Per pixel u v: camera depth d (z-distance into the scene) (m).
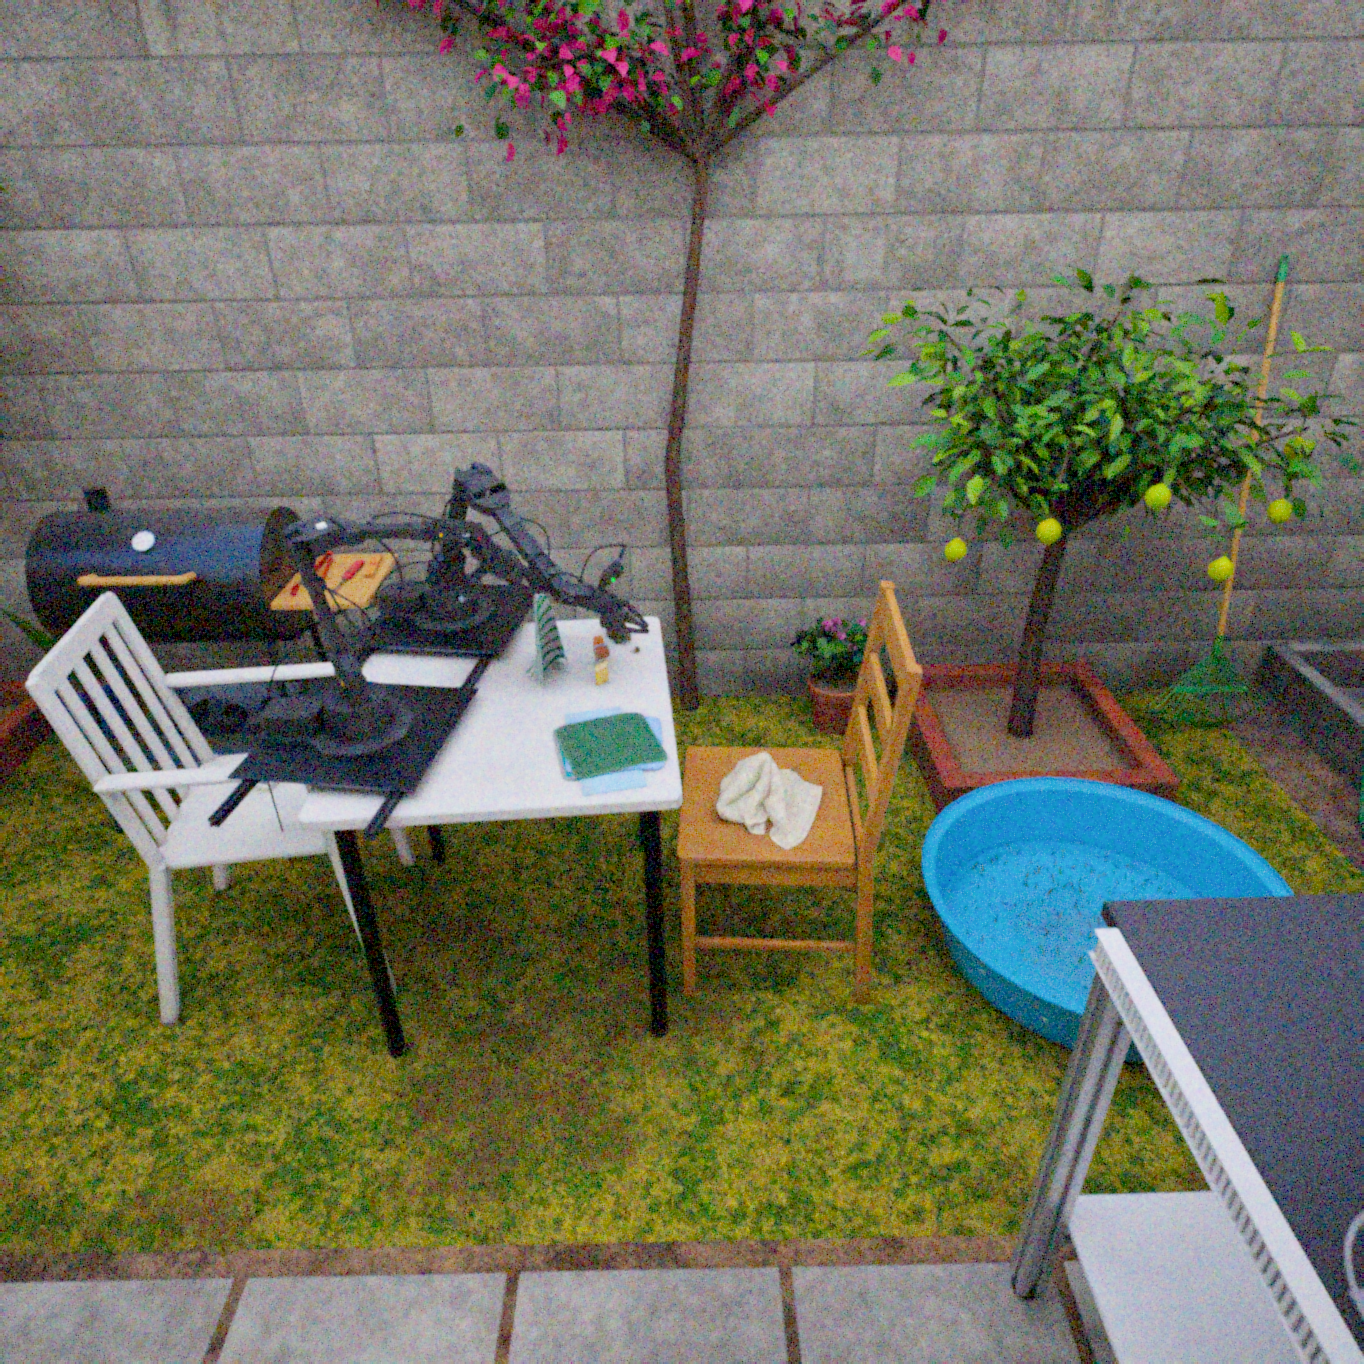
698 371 2.886
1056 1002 1.995
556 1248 1.765
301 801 2.231
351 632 3.326
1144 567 3.233
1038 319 2.822
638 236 2.696
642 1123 1.984
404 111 2.535
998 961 2.352
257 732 2.835
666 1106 2.018
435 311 2.791
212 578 2.484
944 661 3.410
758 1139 1.949
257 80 2.496
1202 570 3.241
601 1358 1.603
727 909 2.527
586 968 2.334
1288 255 2.741
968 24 2.452
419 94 2.516
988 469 2.718
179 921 2.517
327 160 2.591
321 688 2.102
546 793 1.799
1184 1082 1.030
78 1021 2.236
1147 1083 2.050
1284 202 2.671
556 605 3.279
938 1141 1.939
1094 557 3.212
